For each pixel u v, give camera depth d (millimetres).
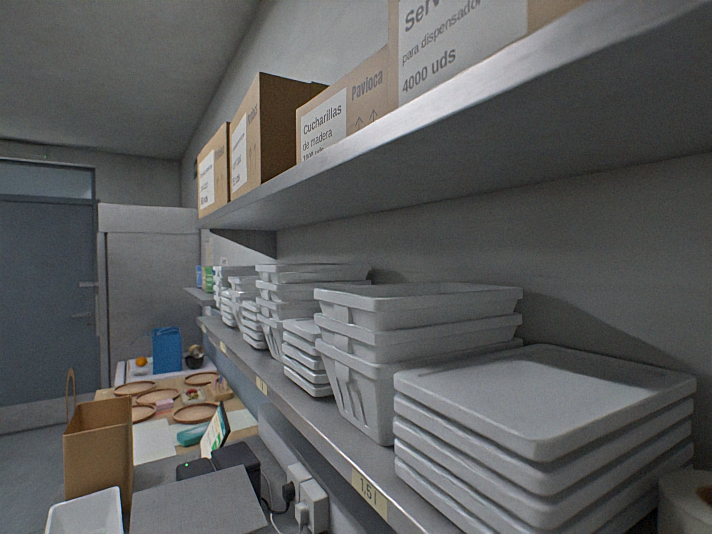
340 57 931
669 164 368
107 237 2545
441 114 255
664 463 300
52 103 2435
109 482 953
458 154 345
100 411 1128
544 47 191
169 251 2745
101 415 1129
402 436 324
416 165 386
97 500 909
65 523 868
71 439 910
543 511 217
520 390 305
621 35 161
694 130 280
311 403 522
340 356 425
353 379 415
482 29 267
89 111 2571
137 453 1357
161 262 2720
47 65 1952
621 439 261
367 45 825
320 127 535
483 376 341
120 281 2591
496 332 459
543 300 484
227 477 727
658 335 378
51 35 1688
